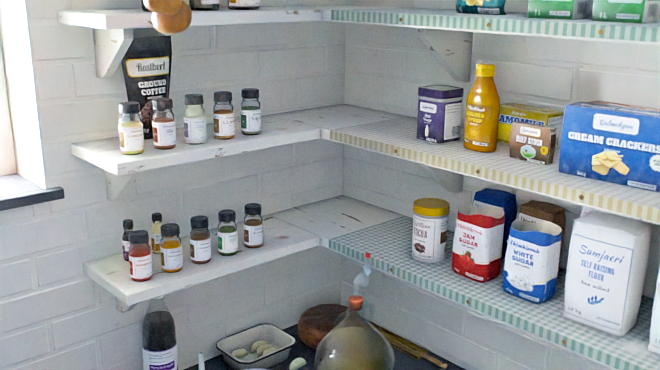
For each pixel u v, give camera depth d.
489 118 1.368
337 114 1.782
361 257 1.590
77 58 1.414
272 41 1.732
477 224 1.408
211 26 1.608
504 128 1.471
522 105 1.484
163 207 1.626
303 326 1.878
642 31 1.024
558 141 1.432
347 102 1.938
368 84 1.862
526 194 1.552
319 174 1.942
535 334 1.267
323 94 1.886
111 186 1.493
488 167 1.283
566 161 1.239
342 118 1.731
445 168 1.355
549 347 1.583
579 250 1.234
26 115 1.433
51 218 1.449
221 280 1.791
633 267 1.176
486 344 1.719
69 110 1.425
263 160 1.797
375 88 1.845
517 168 1.278
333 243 1.657
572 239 1.244
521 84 1.510
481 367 1.746
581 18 1.214
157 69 1.464
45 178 1.424
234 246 1.559
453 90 1.436
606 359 1.168
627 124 1.150
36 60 1.360
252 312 1.889
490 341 1.707
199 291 1.751
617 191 1.142
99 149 1.390
